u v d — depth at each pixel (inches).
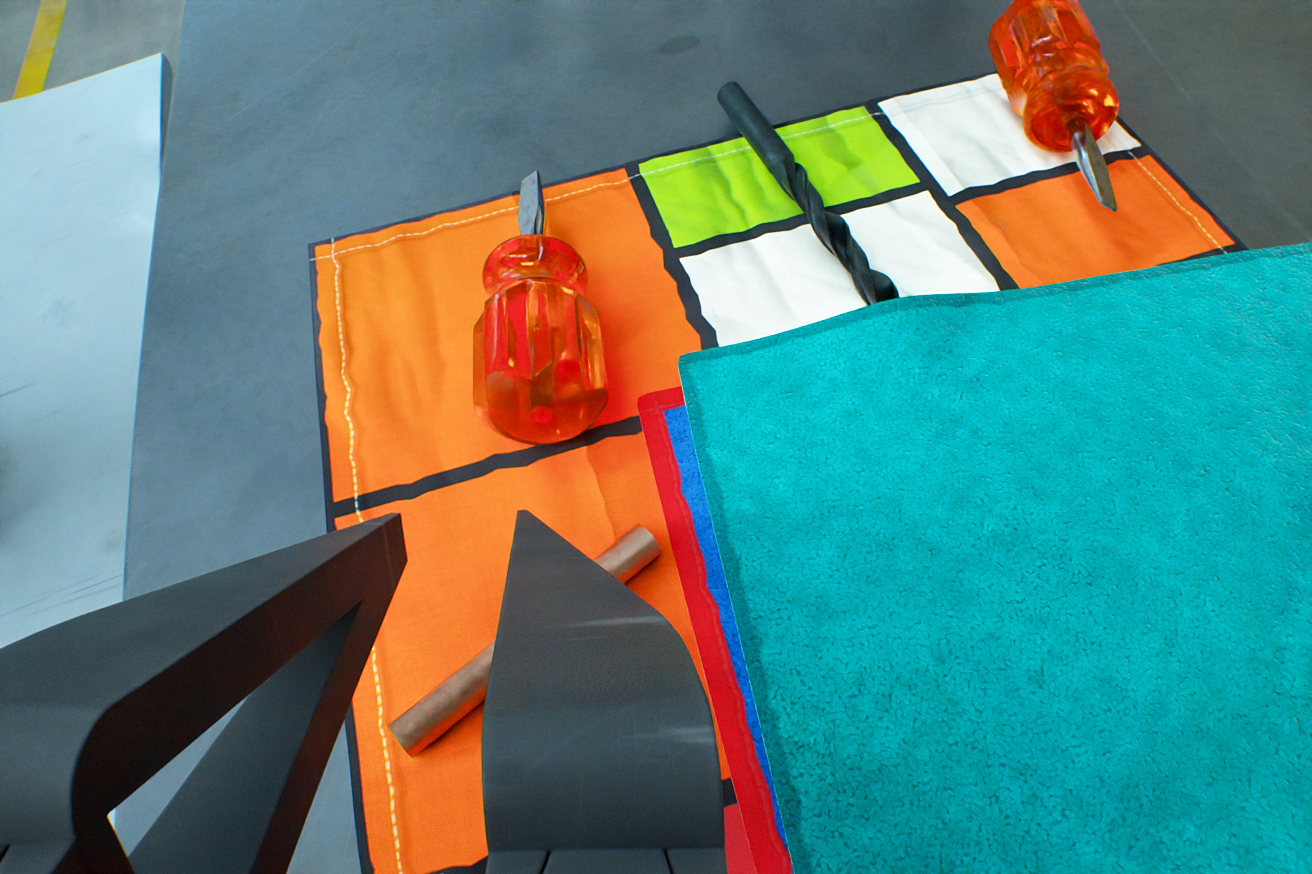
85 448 15.62
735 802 7.32
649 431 9.49
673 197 11.82
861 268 10.31
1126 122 12.14
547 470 9.42
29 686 2.92
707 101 13.14
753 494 8.83
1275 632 7.52
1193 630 7.62
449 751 7.75
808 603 8.07
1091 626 7.73
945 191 11.45
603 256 11.29
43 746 2.67
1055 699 7.38
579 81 13.72
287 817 4.16
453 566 8.84
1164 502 8.35
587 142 12.81
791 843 6.94
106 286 18.18
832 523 8.54
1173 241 10.63
